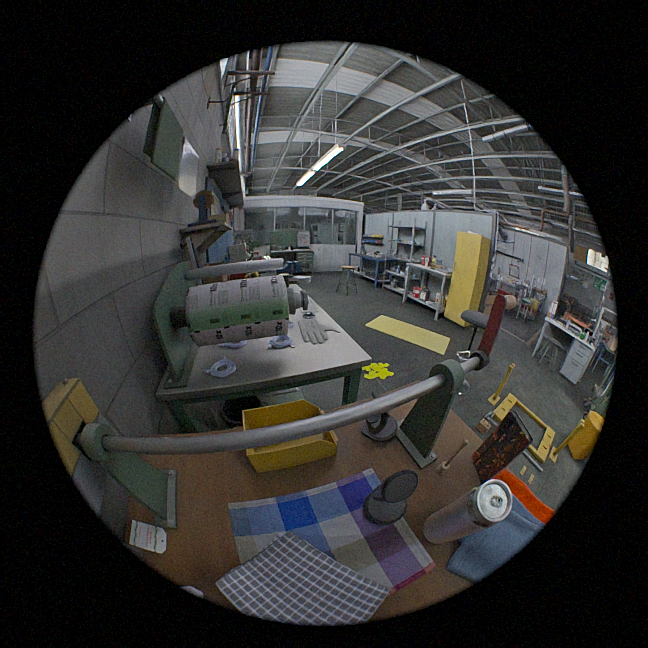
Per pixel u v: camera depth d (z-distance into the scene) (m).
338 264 7.334
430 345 2.463
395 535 0.183
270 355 0.656
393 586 0.096
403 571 0.118
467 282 2.672
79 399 0.103
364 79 1.748
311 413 0.413
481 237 2.192
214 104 0.596
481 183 6.439
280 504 0.242
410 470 0.204
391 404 0.222
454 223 2.946
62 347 0.109
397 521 0.207
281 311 0.550
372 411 0.213
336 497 0.261
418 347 2.439
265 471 0.299
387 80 1.649
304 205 5.884
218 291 0.494
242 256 2.582
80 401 0.104
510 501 0.093
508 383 1.651
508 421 0.223
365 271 5.912
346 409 0.211
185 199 0.718
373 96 2.429
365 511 0.226
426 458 0.311
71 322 0.135
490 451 0.242
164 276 0.594
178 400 0.482
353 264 7.545
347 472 0.308
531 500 0.124
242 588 0.069
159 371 0.500
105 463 0.094
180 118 0.320
